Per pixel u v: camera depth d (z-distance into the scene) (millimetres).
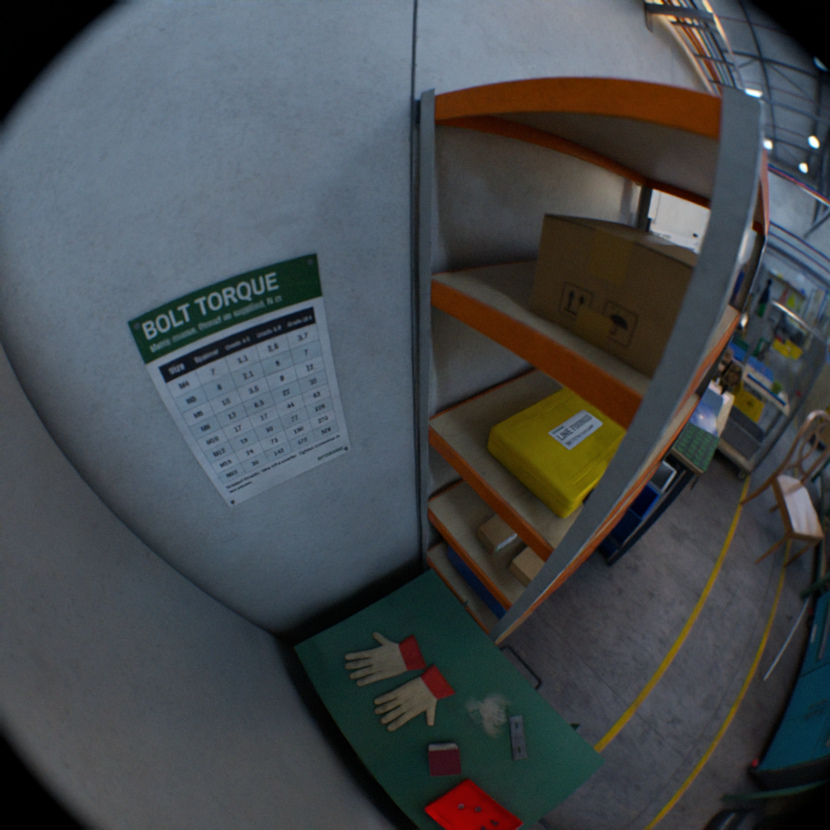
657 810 514
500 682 780
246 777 259
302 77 231
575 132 389
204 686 370
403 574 1340
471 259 599
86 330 250
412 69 292
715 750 664
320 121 293
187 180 244
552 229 336
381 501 905
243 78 189
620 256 285
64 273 186
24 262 123
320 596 1029
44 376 220
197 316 360
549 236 345
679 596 1457
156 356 346
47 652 93
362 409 667
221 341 405
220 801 162
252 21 122
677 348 237
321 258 433
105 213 190
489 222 565
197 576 618
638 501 1669
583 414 697
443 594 998
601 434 652
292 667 923
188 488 496
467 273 549
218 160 253
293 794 316
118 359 307
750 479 2080
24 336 169
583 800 704
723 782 455
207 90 173
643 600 1480
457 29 251
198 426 450
